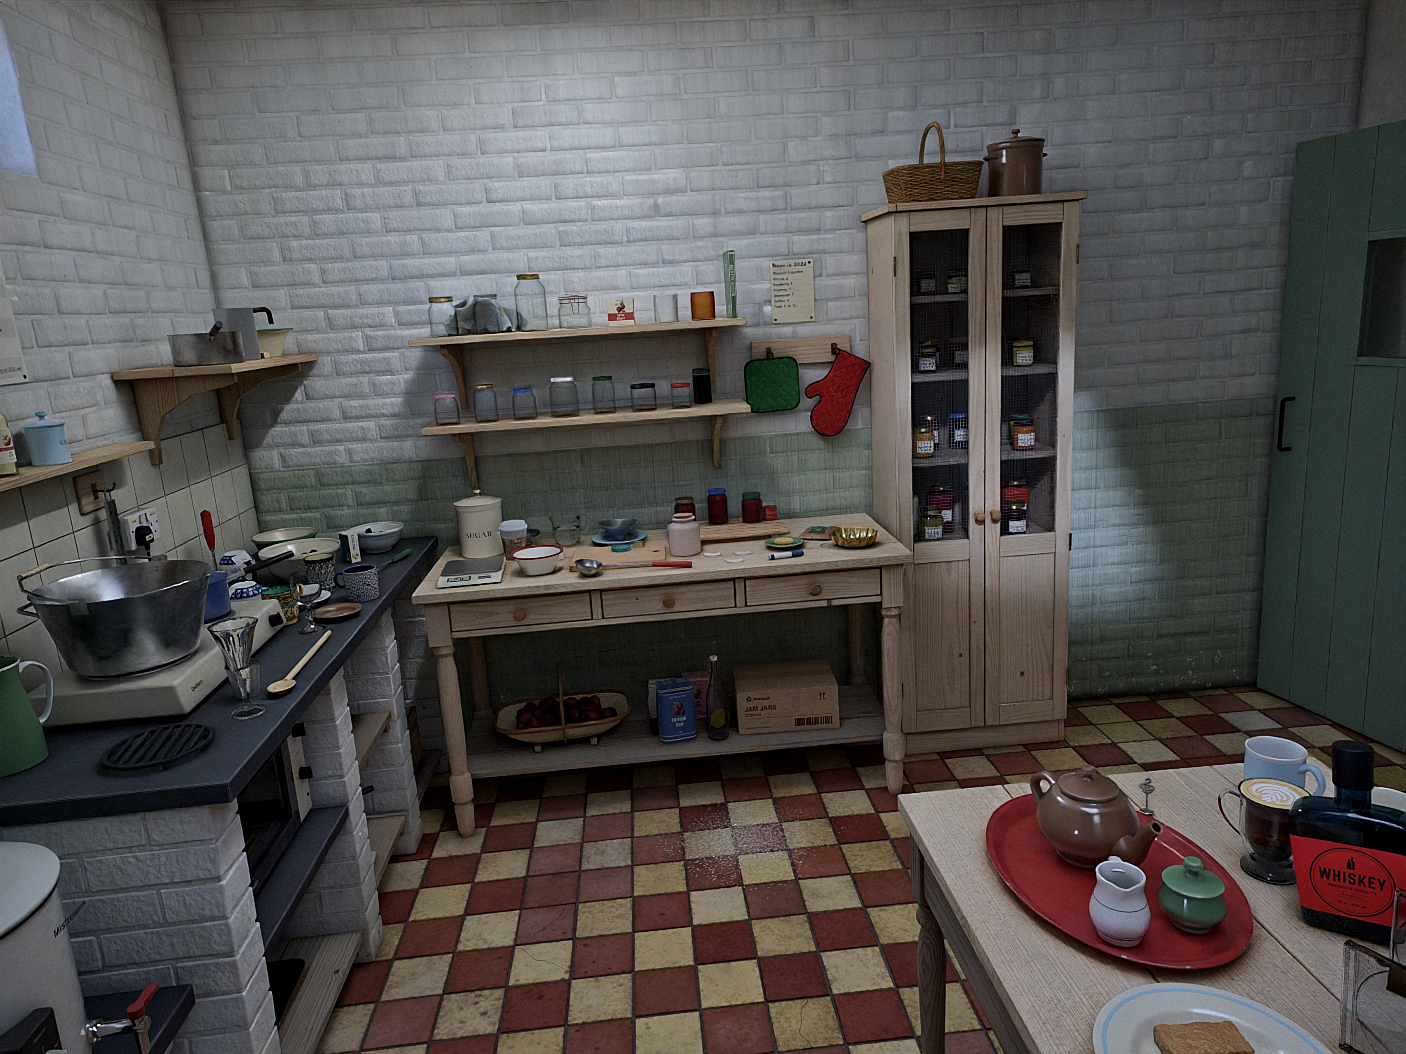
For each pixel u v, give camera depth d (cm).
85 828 165.2
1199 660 377.0
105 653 190.1
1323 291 328.0
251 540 313.5
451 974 242.9
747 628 359.3
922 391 343.1
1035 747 340.6
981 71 322.4
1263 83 330.9
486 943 253.7
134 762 170.2
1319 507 339.1
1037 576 327.9
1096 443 354.2
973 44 320.4
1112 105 328.4
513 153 316.4
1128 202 335.8
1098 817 134.0
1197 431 356.3
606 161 319.0
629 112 316.3
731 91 317.6
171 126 299.0
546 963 244.4
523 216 320.7
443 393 311.2
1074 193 299.0
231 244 315.7
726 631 358.6
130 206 270.3
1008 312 339.4
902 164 326.9
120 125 268.6
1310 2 326.4
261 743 178.8
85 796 162.9
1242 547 367.9
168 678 192.2
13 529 207.3
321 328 323.4
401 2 304.0
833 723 321.5
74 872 166.7
